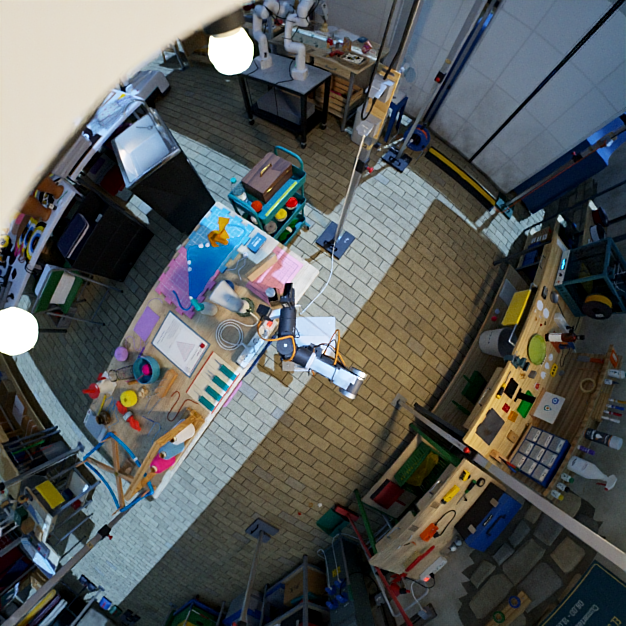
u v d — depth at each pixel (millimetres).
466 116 1454
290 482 1802
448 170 1936
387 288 1897
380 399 1843
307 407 1840
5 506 936
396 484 1617
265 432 1828
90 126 1217
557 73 653
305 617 1049
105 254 1510
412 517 1072
